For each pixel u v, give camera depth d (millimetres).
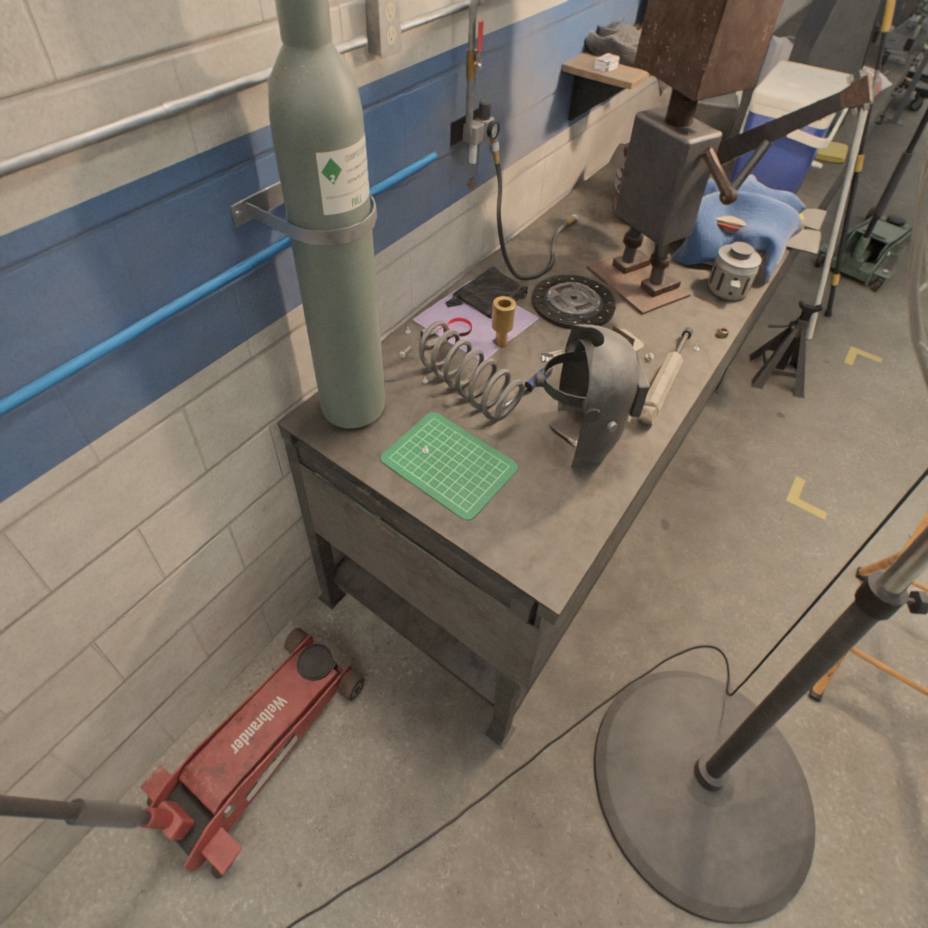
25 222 948
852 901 1662
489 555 1363
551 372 1754
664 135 1713
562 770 1856
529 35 1849
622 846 1718
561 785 1829
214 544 1639
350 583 2102
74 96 931
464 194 1922
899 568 1028
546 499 1471
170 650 1674
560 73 2095
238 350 1419
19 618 1238
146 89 1012
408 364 1781
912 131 5286
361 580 2111
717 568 2341
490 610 1452
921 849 1748
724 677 2061
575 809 1788
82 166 981
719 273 2008
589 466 1544
